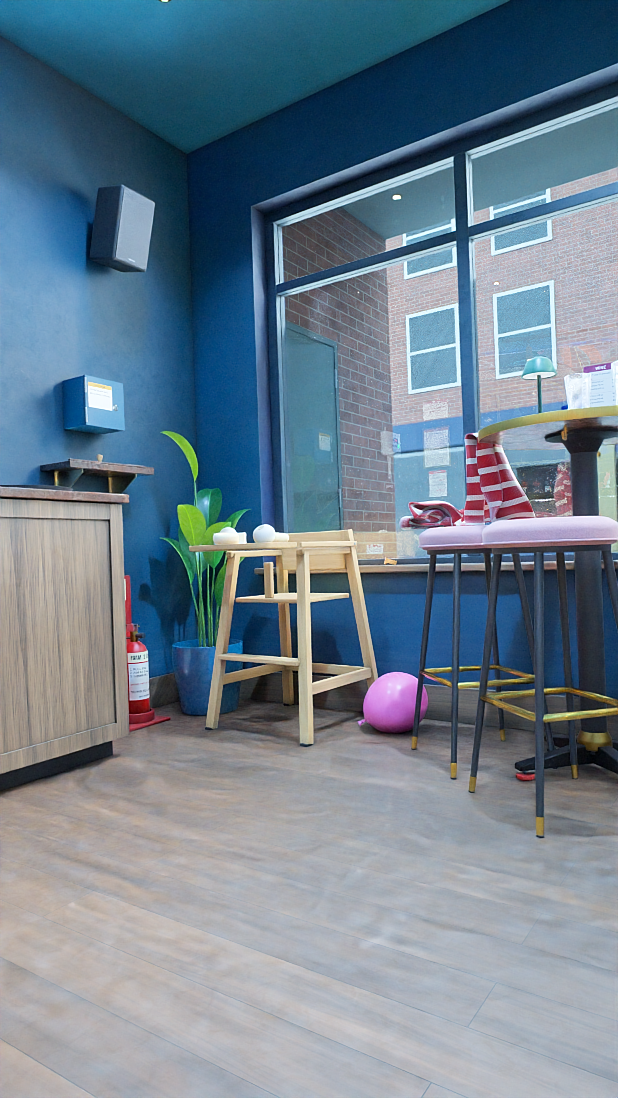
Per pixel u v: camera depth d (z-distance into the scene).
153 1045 1.007
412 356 3.054
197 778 2.214
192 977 1.167
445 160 2.933
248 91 3.134
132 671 2.945
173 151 3.525
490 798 1.949
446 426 2.971
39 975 1.188
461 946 1.230
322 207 3.296
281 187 3.271
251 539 3.400
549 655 2.615
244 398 3.412
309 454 3.363
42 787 2.179
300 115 3.206
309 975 1.161
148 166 3.380
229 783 2.155
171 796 2.056
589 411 1.864
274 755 2.438
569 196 2.653
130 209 2.949
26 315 2.806
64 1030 1.046
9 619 2.128
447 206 2.954
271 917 1.351
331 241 3.277
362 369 3.194
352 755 2.406
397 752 2.423
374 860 1.584
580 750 2.117
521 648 2.673
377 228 3.141
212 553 3.132
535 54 2.613
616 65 2.467
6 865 1.625
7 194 2.754
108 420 2.946
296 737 2.666
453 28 2.791
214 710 2.829
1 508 2.110
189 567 3.249
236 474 3.447
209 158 3.517
